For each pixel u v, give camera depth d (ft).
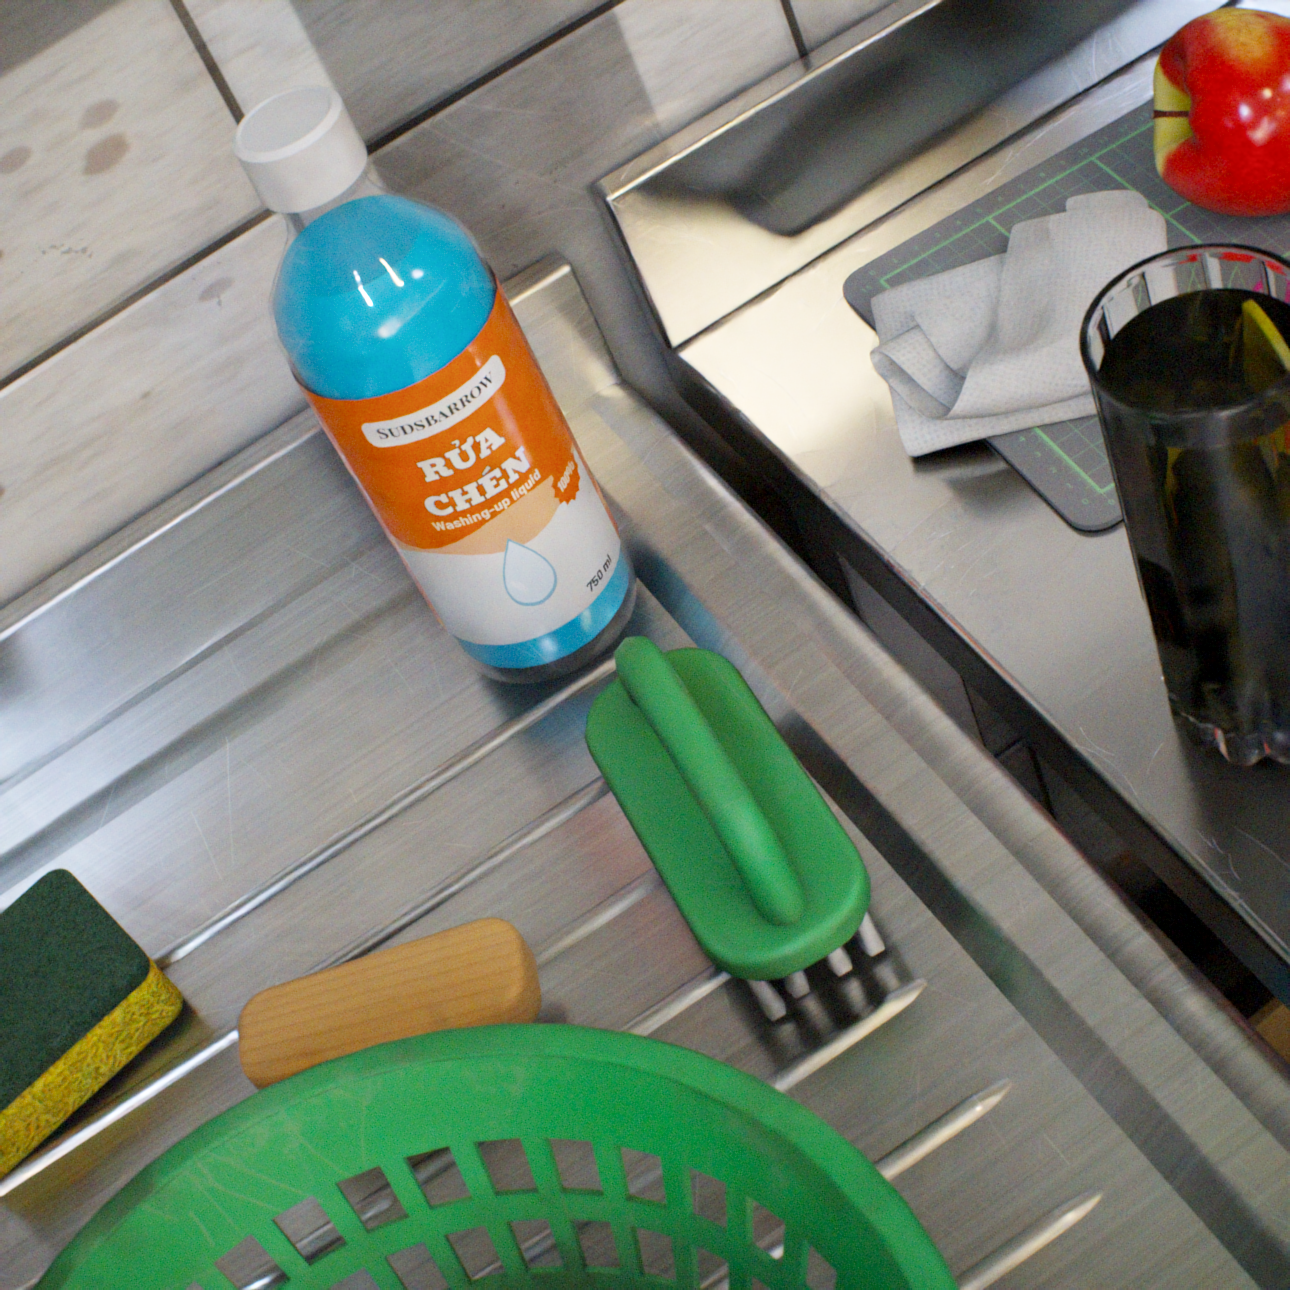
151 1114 2.387
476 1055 1.860
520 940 2.250
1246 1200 1.926
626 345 2.926
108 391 2.585
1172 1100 2.013
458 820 2.521
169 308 2.563
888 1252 1.633
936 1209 2.041
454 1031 1.880
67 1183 2.360
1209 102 2.530
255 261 2.584
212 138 2.465
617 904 2.370
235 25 2.399
